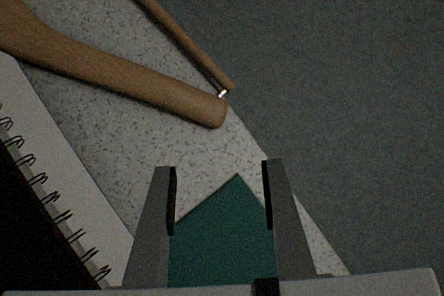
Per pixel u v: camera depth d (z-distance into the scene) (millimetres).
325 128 1647
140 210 538
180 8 1576
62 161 425
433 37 1845
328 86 1676
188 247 543
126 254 427
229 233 557
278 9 1672
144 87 545
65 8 549
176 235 542
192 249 544
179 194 552
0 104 329
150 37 571
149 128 554
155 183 225
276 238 192
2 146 331
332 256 589
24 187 329
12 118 366
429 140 1760
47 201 317
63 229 338
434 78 1813
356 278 146
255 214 569
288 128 1611
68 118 532
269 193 218
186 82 574
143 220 206
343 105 1680
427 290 140
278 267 188
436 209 1723
